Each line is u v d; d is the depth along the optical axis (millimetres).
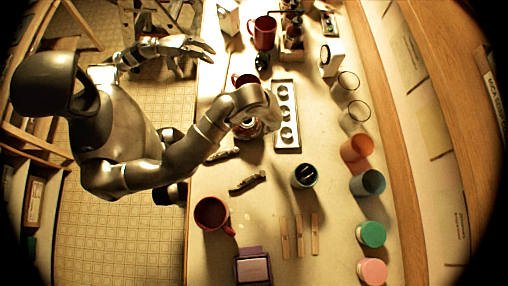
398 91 635
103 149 453
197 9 1691
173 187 835
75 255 1339
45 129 1432
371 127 719
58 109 325
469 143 203
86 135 444
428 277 477
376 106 727
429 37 254
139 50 616
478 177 190
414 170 571
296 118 719
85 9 2164
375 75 725
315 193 642
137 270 1326
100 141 453
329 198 638
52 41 1729
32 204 1255
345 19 893
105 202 1474
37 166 1388
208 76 782
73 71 324
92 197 1484
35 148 1380
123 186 418
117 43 1978
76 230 1399
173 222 1440
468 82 231
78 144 444
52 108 318
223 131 419
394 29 633
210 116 409
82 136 442
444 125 463
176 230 1422
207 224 607
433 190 499
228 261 576
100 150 450
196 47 621
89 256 1343
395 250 584
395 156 629
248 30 826
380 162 677
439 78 238
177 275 1324
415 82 555
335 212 624
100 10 2149
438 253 463
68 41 1722
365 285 553
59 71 308
